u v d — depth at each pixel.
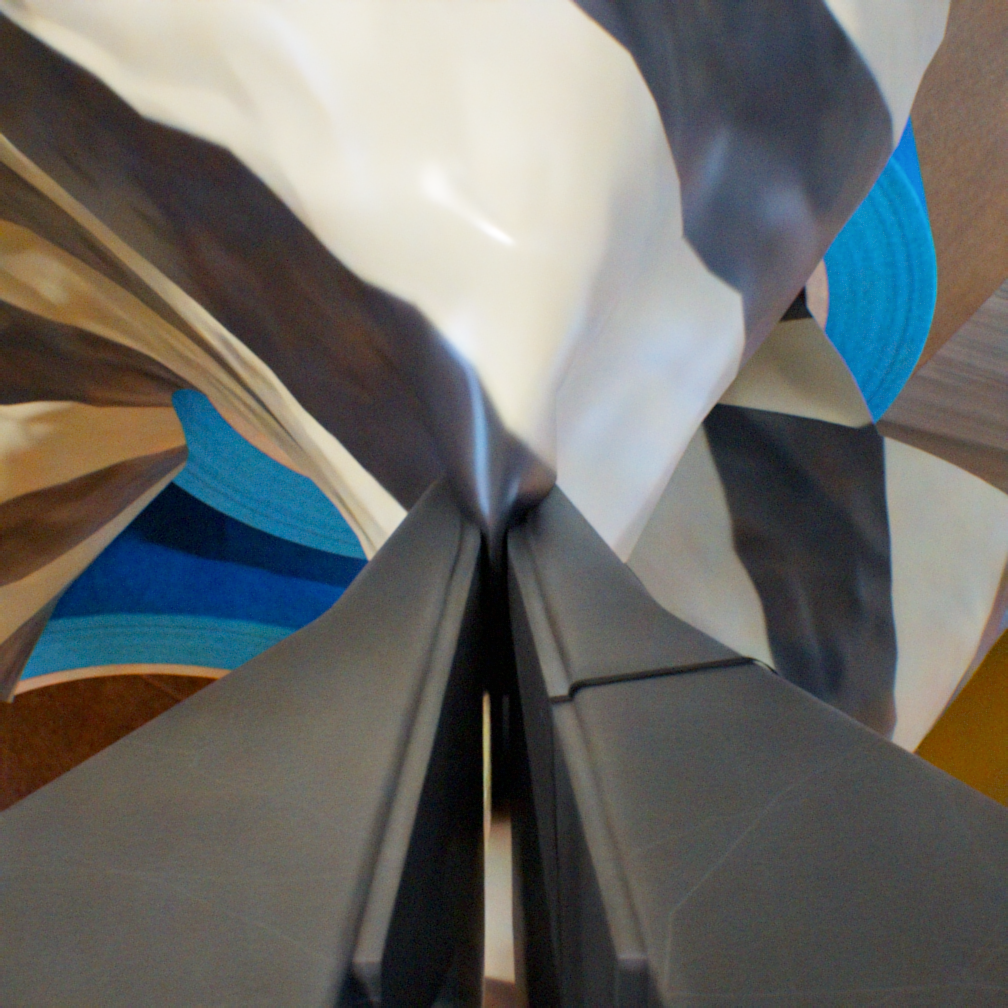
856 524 0.277
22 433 0.302
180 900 0.098
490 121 0.148
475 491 0.149
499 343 0.148
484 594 0.160
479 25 0.148
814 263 0.182
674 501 0.266
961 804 0.106
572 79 0.149
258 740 0.114
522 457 0.149
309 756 0.112
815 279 0.341
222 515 0.406
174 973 0.091
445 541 0.145
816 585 0.268
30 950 0.093
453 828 0.128
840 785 0.108
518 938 0.148
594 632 0.129
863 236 0.334
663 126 0.157
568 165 0.149
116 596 0.396
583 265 0.149
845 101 0.180
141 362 0.272
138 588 0.397
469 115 0.148
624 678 0.122
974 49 0.379
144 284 0.223
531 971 0.138
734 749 0.113
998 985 0.089
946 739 0.490
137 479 0.322
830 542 0.273
